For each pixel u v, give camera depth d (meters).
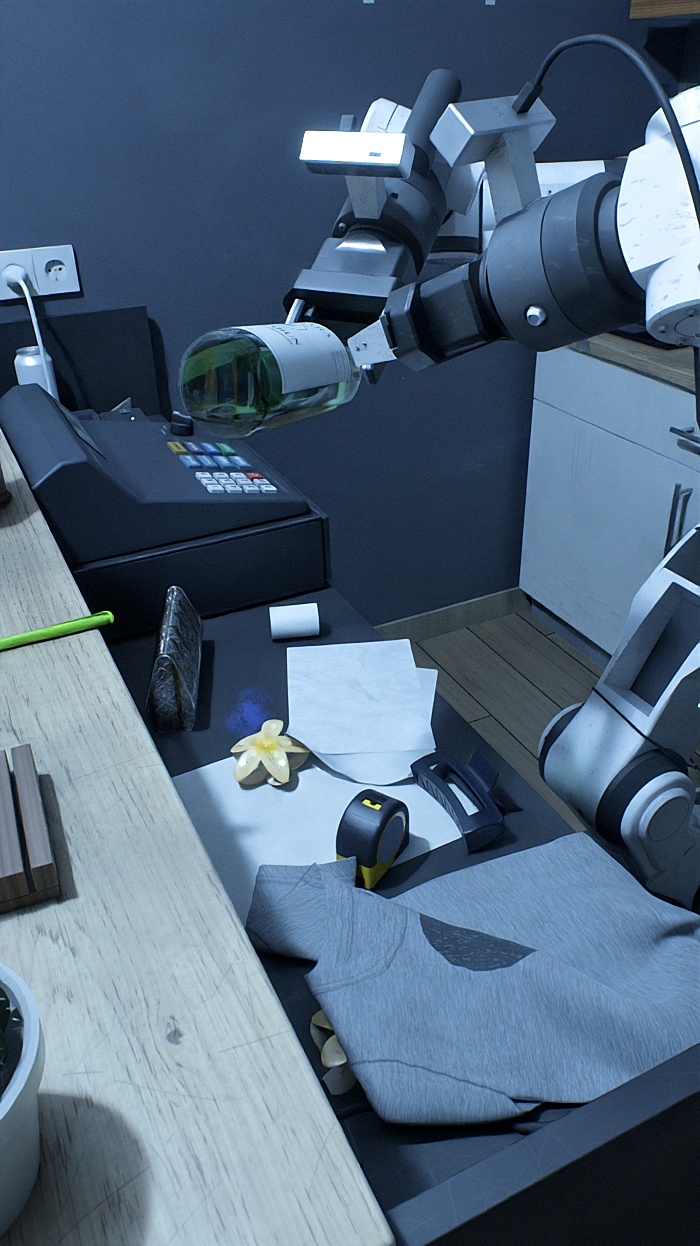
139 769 0.553
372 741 0.948
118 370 1.812
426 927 0.712
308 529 1.176
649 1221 0.444
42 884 0.460
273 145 1.788
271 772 0.878
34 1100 0.328
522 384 2.306
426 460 2.283
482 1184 0.366
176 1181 0.346
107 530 1.069
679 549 1.177
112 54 1.602
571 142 2.063
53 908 0.462
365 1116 0.611
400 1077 0.599
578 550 2.280
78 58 1.583
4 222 1.646
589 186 0.524
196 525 1.117
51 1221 0.336
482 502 2.422
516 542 2.540
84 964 0.432
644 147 0.500
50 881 0.461
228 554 1.141
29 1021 0.320
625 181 0.508
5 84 1.555
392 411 2.176
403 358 0.621
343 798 0.877
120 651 1.113
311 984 0.671
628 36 2.008
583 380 2.106
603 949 0.707
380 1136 0.600
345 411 2.121
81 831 0.508
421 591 2.469
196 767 0.924
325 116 1.806
